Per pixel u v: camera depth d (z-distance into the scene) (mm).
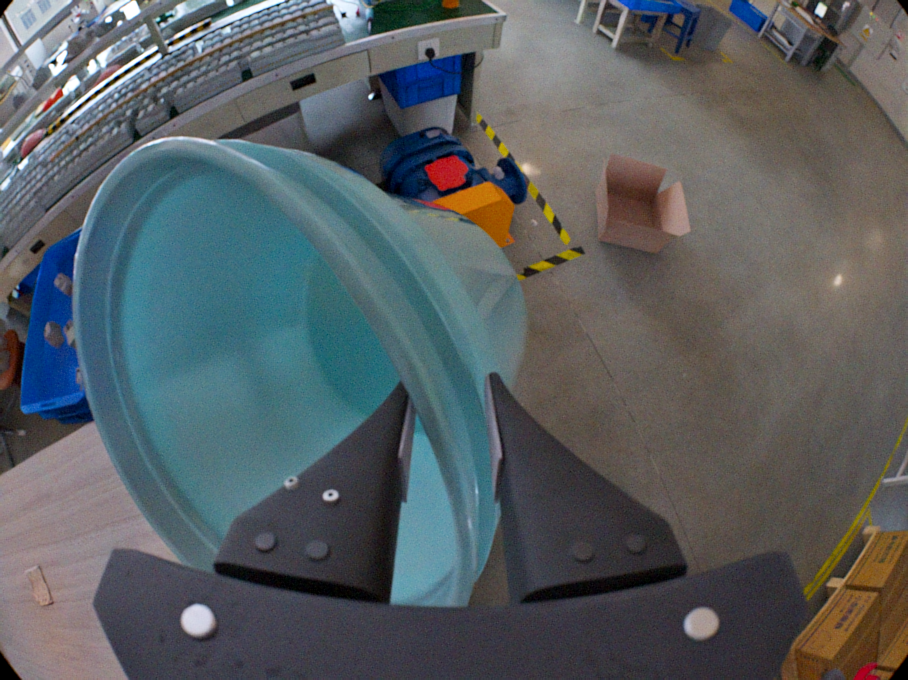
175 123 960
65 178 839
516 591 62
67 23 1601
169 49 1127
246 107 1094
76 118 1032
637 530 65
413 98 1540
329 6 1056
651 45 2337
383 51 1154
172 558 538
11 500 499
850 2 2190
